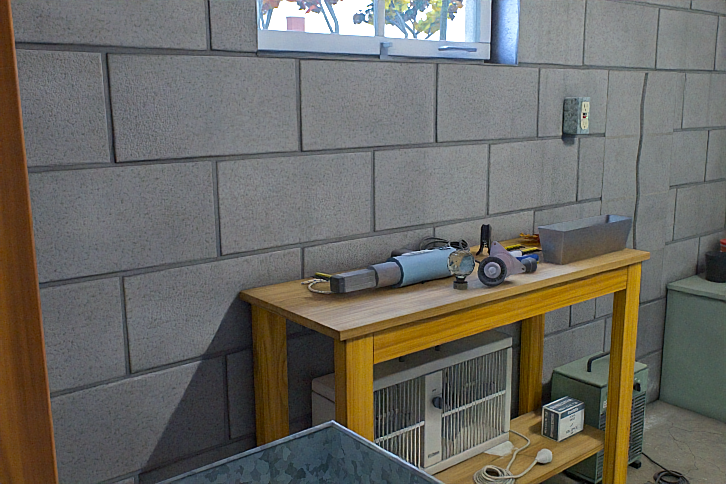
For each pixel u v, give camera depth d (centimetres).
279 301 141.9
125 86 129.6
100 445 136.8
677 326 264.0
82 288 130.3
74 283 129.5
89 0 123.5
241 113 145.0
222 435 153.7
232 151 145.0
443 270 155.7
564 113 210.6
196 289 144.7
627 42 226.6
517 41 194.2
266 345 150.8
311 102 155.3
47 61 120.9
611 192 233.1
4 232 38.1
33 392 40.3
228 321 150.4
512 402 216.7
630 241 244.8
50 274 126.3
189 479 40.0
